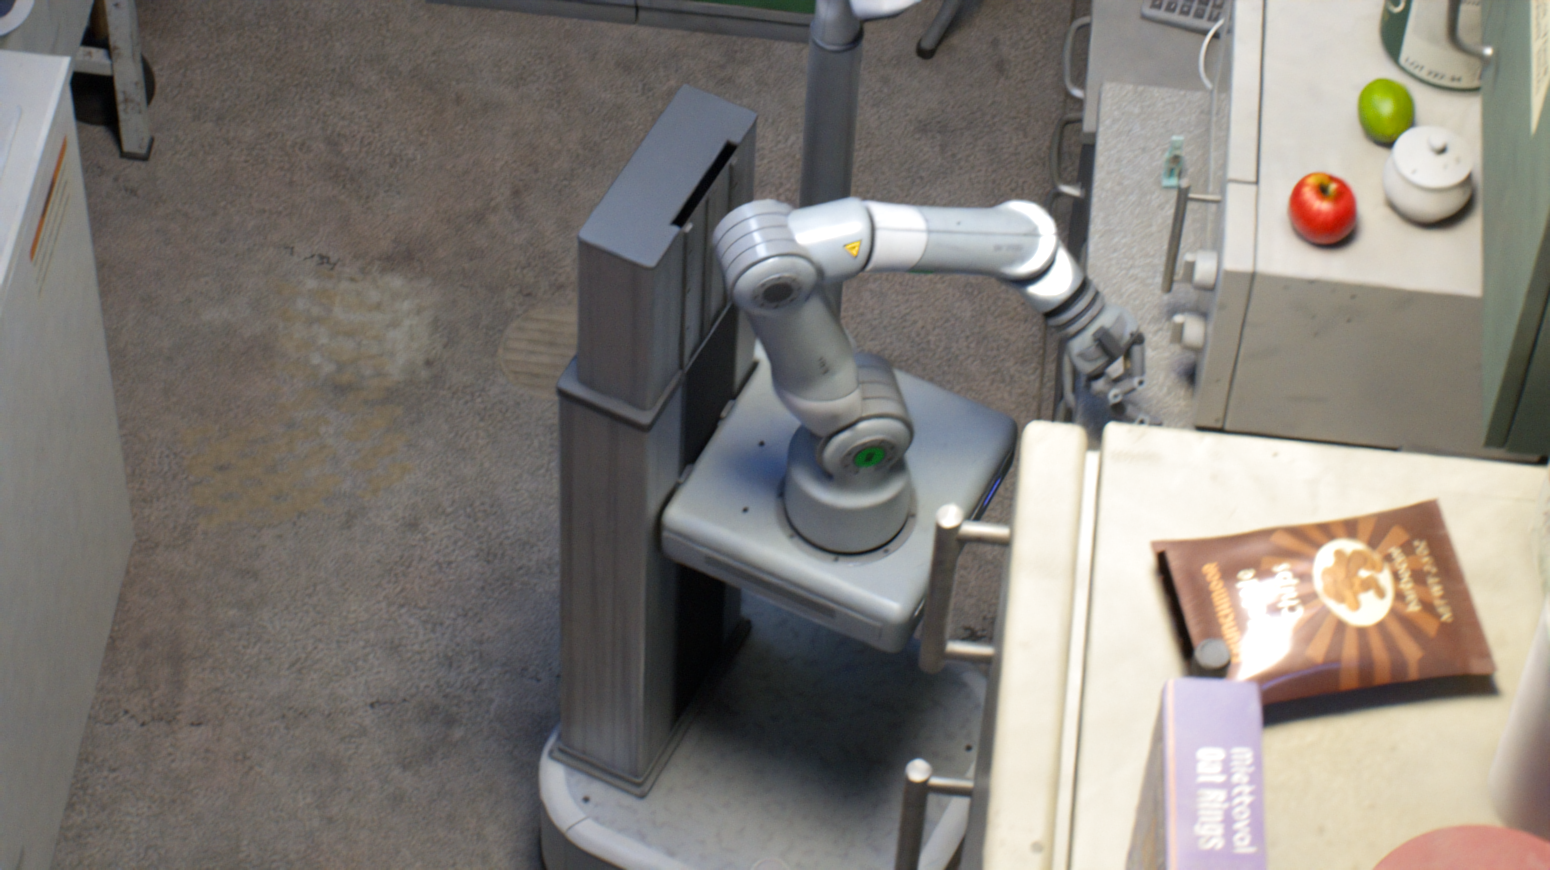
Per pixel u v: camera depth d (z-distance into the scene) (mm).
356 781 4776
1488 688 3031
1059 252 3920
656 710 4443
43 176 4266
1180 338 4032
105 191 5385
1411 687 3029
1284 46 4064
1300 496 3149
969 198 5445
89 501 4672
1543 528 3090
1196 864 2584
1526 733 2868
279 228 5356
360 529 5029
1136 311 4168
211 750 4795
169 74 5533
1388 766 2979
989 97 5571
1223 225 3924
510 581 4986
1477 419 3994
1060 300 3910
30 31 4517
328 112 5499
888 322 5293
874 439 3998
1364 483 3160
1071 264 3917
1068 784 2977
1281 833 2936
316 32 5599
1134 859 2790
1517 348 3201
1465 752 2990
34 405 4331
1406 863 2821
